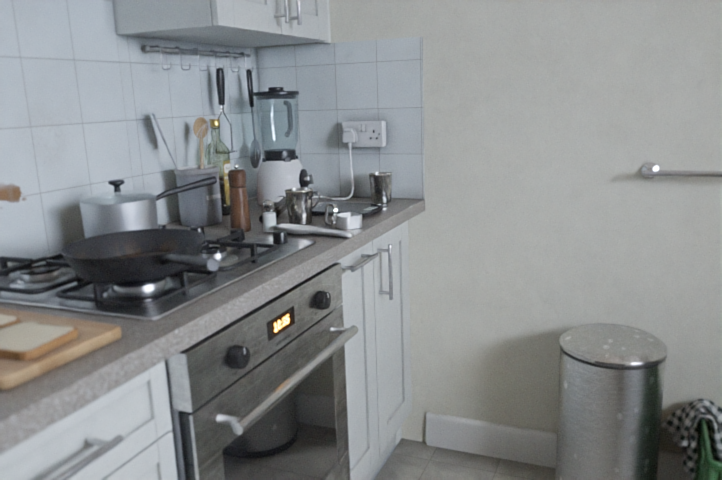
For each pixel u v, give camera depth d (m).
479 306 2.169
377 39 2.103
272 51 2.249
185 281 1.151
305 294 1.393
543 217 2.023
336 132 2.223
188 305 1.118
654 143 1.857
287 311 1.322
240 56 2.118
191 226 1.640
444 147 2.096
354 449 1.828
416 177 2.147
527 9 1.909
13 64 1.399
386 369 2.039
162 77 1.838
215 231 1.746
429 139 2.109
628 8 1.807
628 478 1.793
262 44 2.124
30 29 1.433
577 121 1.923
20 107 1.421
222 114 2.114
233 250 1.490
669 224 1.888
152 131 1.812
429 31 2.033
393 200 2.157
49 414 0.785
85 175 1.600
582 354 1.773
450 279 2.188
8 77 1.390
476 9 1.964
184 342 1.019
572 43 1.882
